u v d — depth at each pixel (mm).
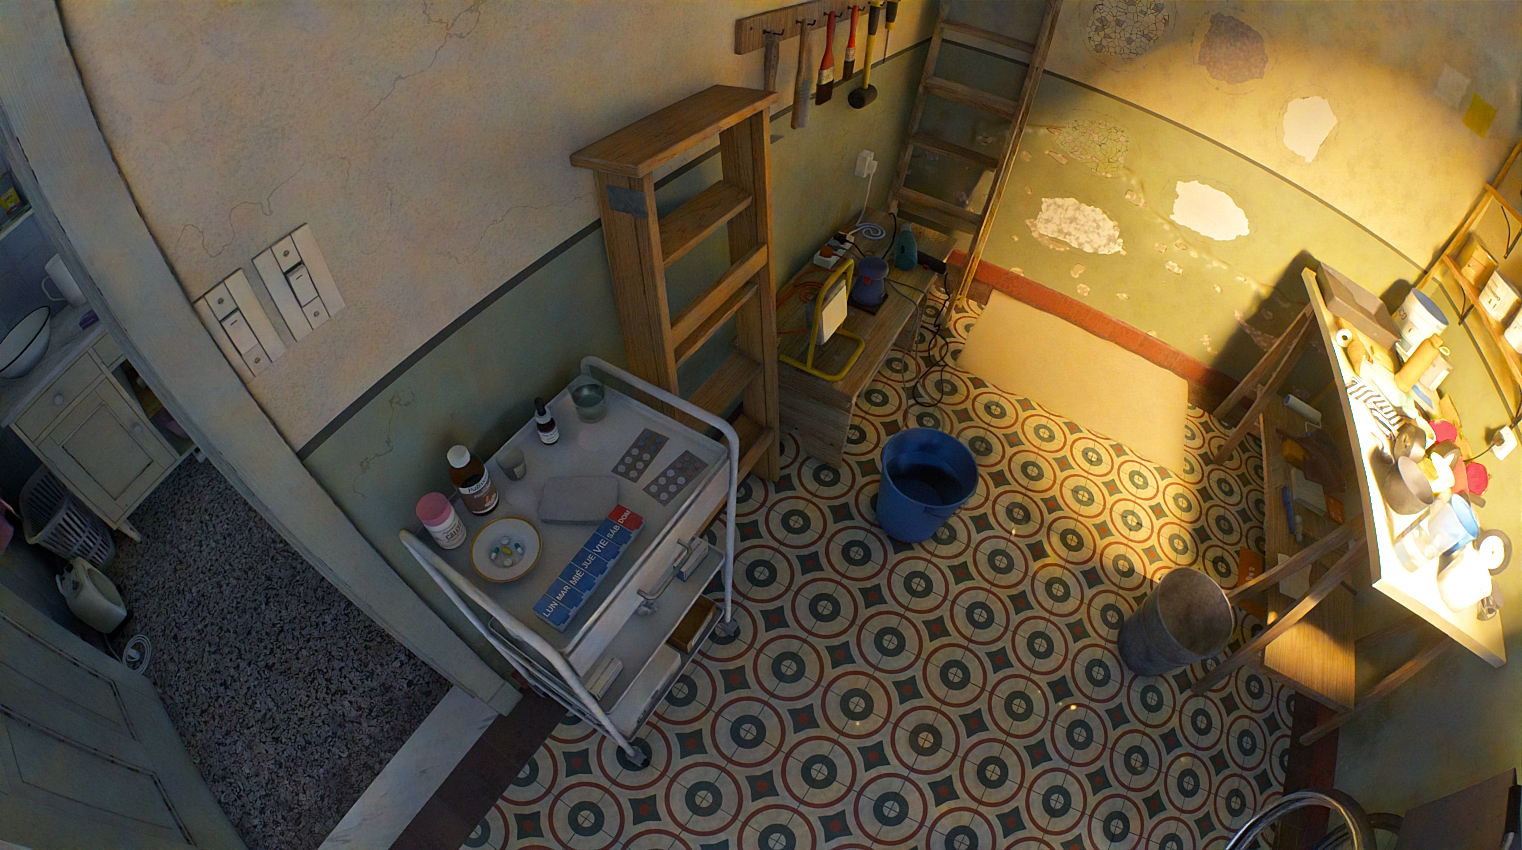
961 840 1191
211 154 377
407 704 1341
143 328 372
